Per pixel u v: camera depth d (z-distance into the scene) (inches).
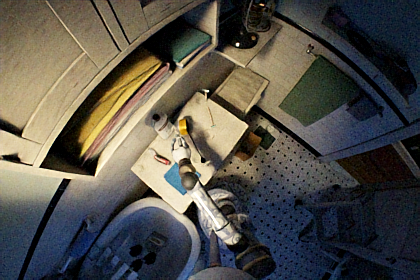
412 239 19.08
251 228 40.11
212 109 39.78
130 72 13.19
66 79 7.09
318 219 48.75
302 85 38.07
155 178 34.66
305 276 49.79
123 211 40.50
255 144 66.18
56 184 17.15
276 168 66.33
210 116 38.77
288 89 49.49
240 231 21.88
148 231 52.63
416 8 7.52
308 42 31.15
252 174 65.64
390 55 17.45
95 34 7.03
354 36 17.84
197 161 35.95
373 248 31.92
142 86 15.77
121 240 49.17
